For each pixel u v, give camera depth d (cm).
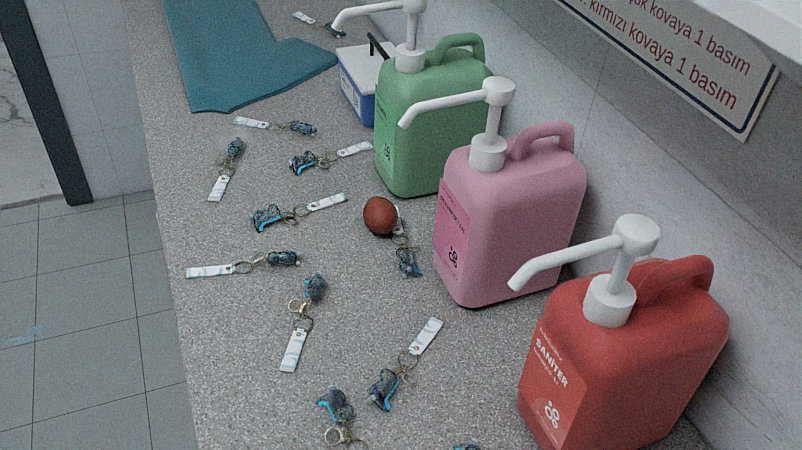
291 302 97.8
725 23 67.4
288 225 110.7
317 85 146.4
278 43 159.0
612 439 75.9
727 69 68.4
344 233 110.0
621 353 65.2
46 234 233.6
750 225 70.4
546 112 103.5
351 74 132.0
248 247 106.2
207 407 83.7
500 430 83.5
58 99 218.5
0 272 218.7
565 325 69.4
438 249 100.1
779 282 68.5
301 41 159.8
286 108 138.5
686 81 74.1
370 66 134.5
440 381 88.6
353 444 80.9
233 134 130.2
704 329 68.1
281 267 103.2
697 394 84.2
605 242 59.5
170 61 151.1
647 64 79.4
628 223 60.5
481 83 106.4
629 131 85.8
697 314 68.7
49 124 221.6
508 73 112.1
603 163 92.5
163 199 114.1
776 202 66.7
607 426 72.6
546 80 101.6
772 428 73.6
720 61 69.1
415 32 101.7
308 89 144.9
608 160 91.2
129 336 201.7
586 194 98.0
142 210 246.0
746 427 77.3
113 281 218.4
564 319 69.5
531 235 91.0
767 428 74.3
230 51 154.2
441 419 84.2
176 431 178.5
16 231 233.9
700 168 75.5
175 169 120.7
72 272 220.5
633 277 72.3
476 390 87.9
